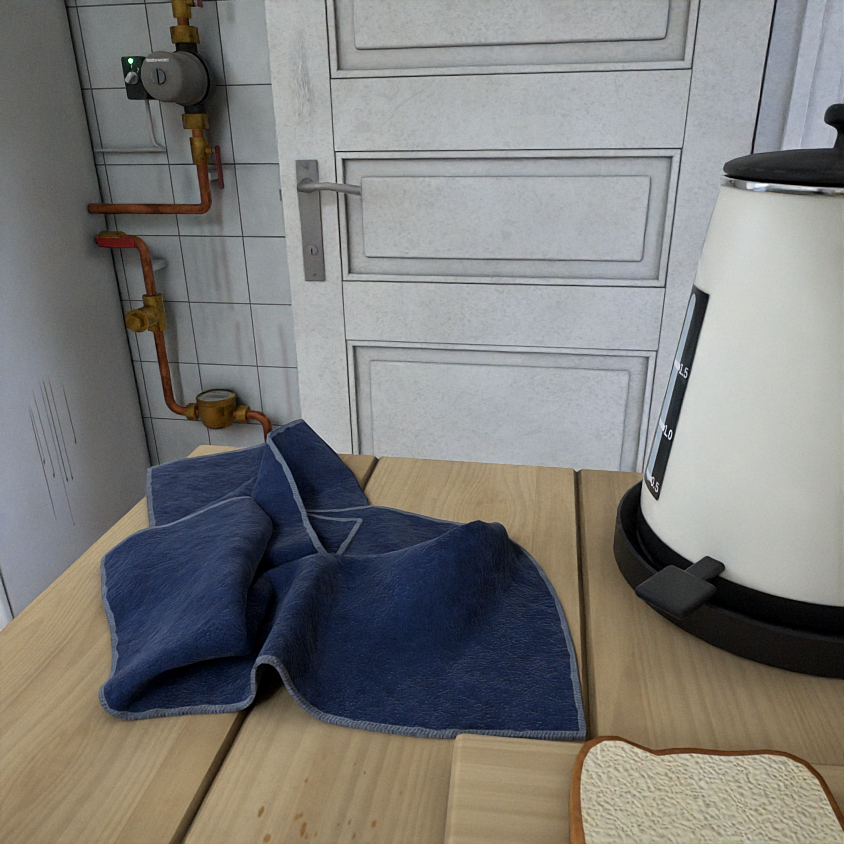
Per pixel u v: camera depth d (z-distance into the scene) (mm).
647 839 228
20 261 1352
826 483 311
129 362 1726
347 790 279
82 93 1510
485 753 275
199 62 1358
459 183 1308
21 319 1363
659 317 1336
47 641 362
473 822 248
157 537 419
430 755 294
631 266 1321
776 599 334
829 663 324
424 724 306
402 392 1493
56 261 1451
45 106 1395
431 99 1256
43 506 1453
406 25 1221
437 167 1311
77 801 277
